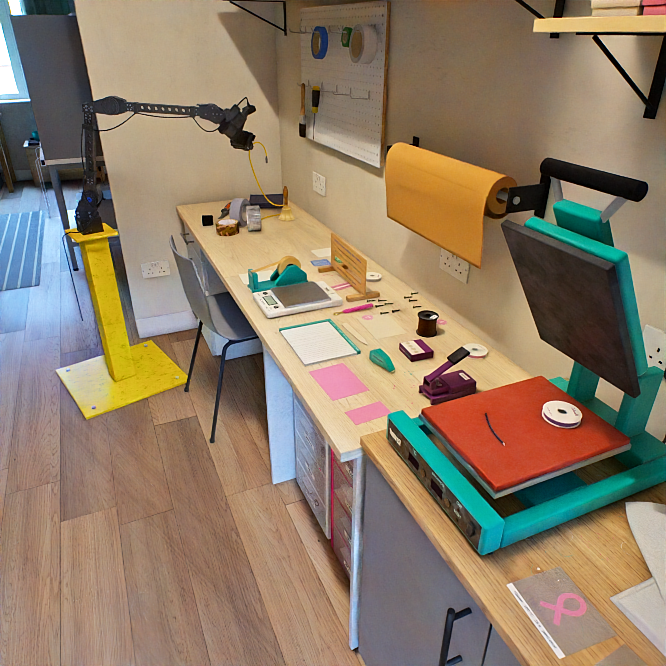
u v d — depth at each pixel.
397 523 1.074
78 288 3.752
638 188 0.741
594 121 1.137
